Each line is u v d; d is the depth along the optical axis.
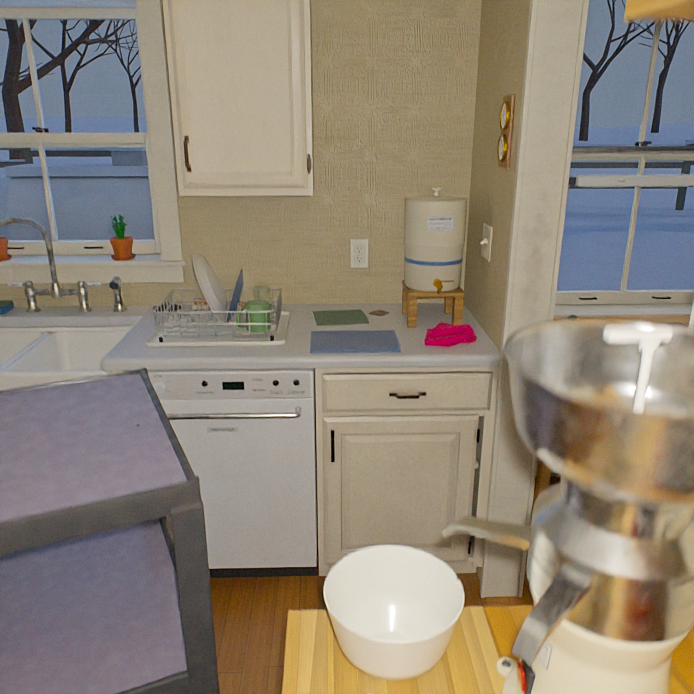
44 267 2.513
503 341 1.973
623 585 0.628
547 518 0.698
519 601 2.280
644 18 0.706
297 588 2.344
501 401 2.040
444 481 2.179
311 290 2.589
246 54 2.003
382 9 2.257
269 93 2.042
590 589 0.645
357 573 0.934
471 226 2.453
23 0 2.229
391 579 0.949
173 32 1.971
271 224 2.496
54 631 1.249
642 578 0.621
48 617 1.284
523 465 2.125
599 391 0.780
